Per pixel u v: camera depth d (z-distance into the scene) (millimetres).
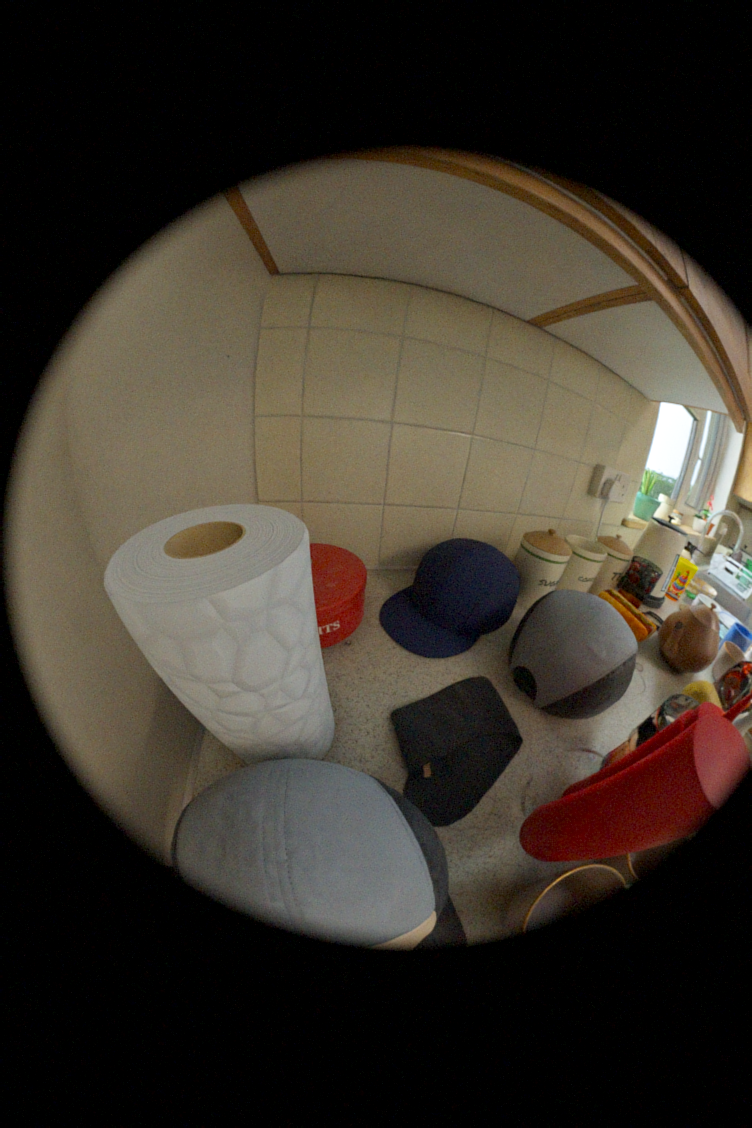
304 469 389
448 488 463
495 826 135
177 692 82
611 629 227
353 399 352
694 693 188
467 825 138
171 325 204
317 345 297
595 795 73
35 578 138
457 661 322
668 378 281
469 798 161
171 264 129
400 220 125
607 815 55
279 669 106
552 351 360
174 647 67
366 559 500
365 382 343
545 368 376
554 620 263
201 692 81
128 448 277
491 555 379
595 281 149
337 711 235
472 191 71
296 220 108
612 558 468
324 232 139
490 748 210
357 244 169
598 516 592
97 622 318
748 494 722
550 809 100
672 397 346
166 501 350
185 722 596
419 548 514
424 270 227
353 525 458
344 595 304
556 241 110
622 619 240
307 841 61
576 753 196
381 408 369
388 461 415
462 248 166
